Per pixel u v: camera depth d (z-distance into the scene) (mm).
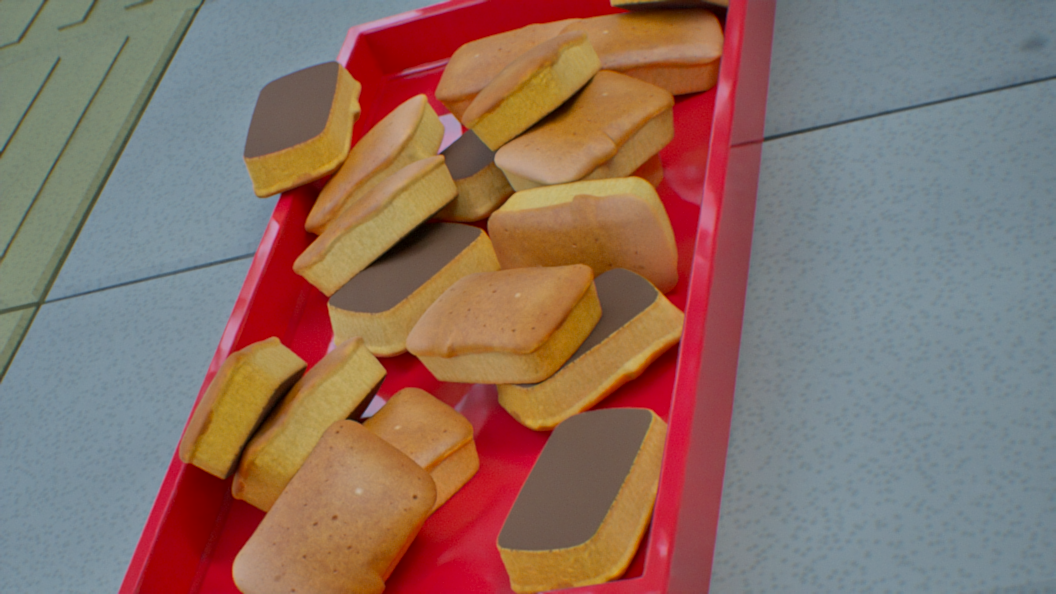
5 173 1599
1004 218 1021
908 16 1209
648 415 949
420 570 997
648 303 1017
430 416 1038
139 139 1539
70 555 1152
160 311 1322
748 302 1063
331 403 1050
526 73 1114
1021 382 924
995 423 911
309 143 1232
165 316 1315
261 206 1372
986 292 983
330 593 959
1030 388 918
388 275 1149
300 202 1261
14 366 1351
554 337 1000
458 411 1084
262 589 964
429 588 983
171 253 1377
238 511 1100
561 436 976
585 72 1157
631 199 1050
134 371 1278
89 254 1429
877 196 1083
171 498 1061
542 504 944
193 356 1261
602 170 1113
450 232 1164
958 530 871
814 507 923
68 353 1332
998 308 970
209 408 1019
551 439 979
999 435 904
